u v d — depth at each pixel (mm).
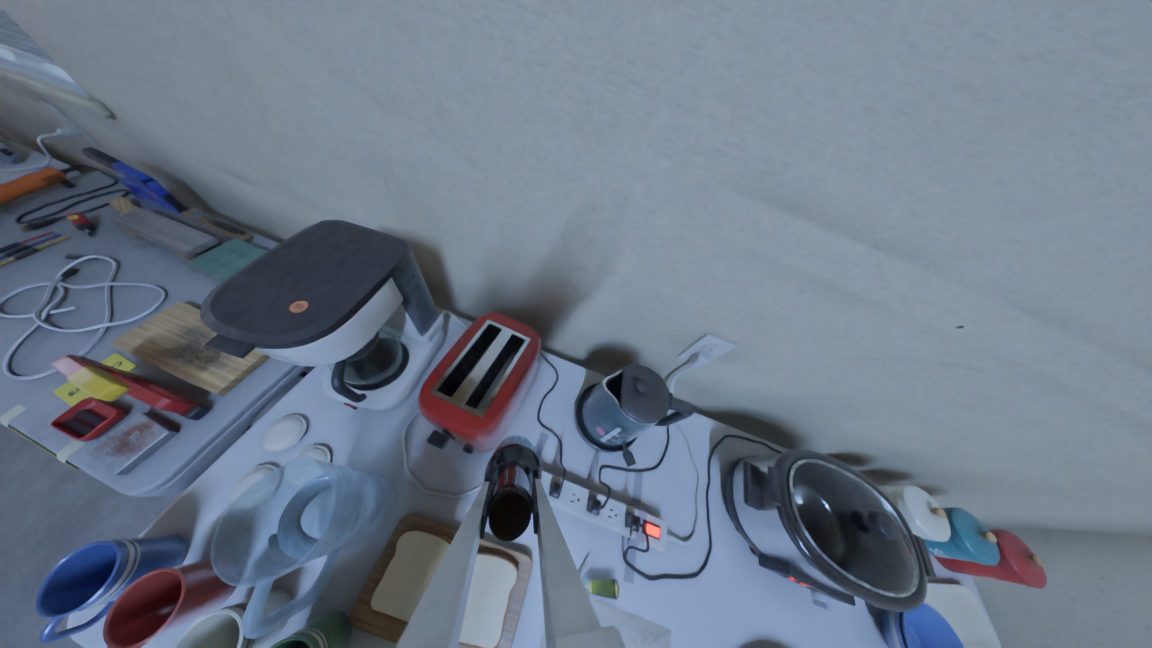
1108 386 316
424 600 79
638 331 579
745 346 502
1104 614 532
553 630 73
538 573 441
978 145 207
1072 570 594
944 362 379
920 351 380
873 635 478
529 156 351
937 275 295
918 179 238
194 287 602
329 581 383
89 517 780
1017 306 288
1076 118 176
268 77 380
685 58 231
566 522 492
